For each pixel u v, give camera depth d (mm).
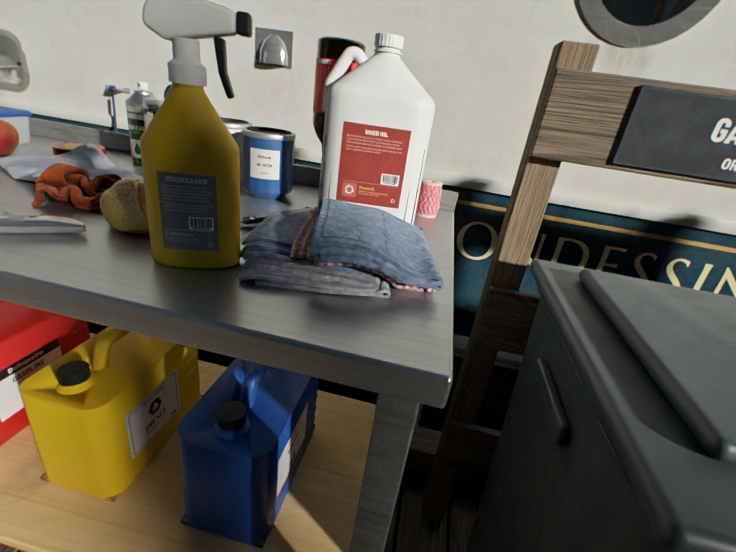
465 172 1184
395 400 364
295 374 791
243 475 625
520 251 766
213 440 624
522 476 624
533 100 1075
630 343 454
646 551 327
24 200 554
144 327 364
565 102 636
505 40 1034
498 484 756
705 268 1154
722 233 1110
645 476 297
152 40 1217
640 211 1114
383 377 331
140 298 365
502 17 1016
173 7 339
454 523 1123
